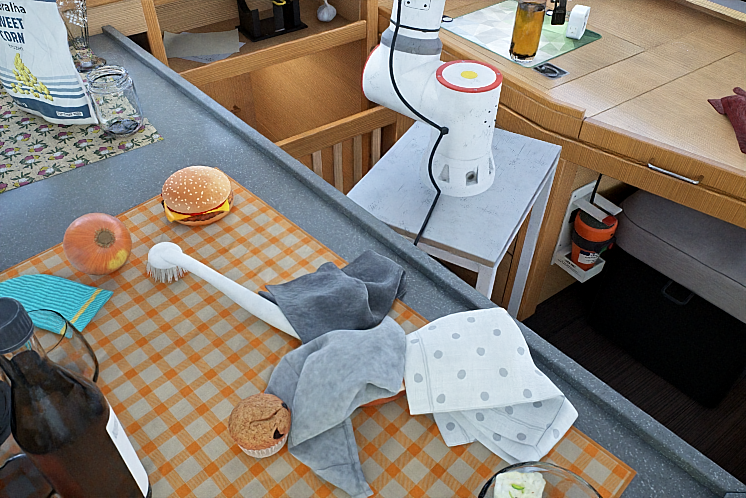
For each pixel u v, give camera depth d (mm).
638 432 611
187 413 630
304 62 2173
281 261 796
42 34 929
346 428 601
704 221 1528
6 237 830
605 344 1852
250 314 729
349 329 691
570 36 1615
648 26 1689
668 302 1618
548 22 1702
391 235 813
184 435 612
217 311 733
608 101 1384
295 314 702
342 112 2085
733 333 1506
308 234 835
